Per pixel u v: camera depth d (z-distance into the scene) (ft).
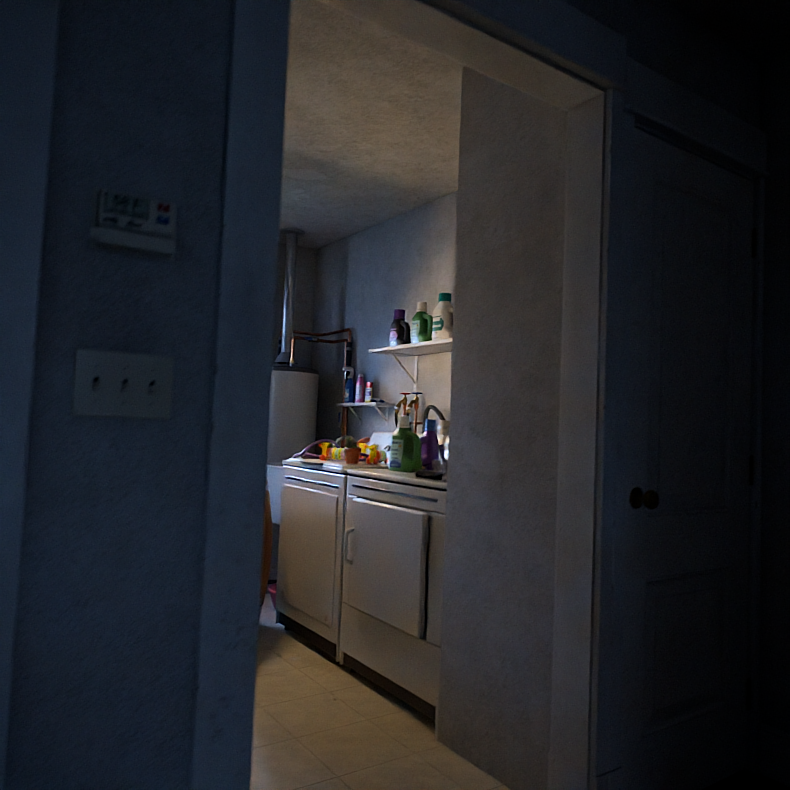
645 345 6.553
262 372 4.198
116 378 3.758
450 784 6.918
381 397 14.279
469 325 7.883
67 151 3.656
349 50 8.037
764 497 7.590
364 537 9.498
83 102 3.707
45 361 3.572
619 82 6.210
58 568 3.586
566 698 6.191
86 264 3.698
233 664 4.050
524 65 5.880
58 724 3.570
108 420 3.745
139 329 3.851
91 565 3.679
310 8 7.257
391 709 8.702
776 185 7.706
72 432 3.639
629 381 6.398
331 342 15.845
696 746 6.897
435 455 10.706
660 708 6.582
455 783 6.941
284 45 4.333
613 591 6.094
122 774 3.746
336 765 7.210
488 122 7.838
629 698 6.294
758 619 7.520
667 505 6.764
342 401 15.644
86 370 3.671
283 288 16.709
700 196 7.190
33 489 3.527
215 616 3.994
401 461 10.127
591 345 6.218
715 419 7.251
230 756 4.027
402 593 8.658
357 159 11.306
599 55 6.115
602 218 6.232
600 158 6.274
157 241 3.816
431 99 9.148
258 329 4.189
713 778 7.061
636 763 6.332
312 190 12.891
